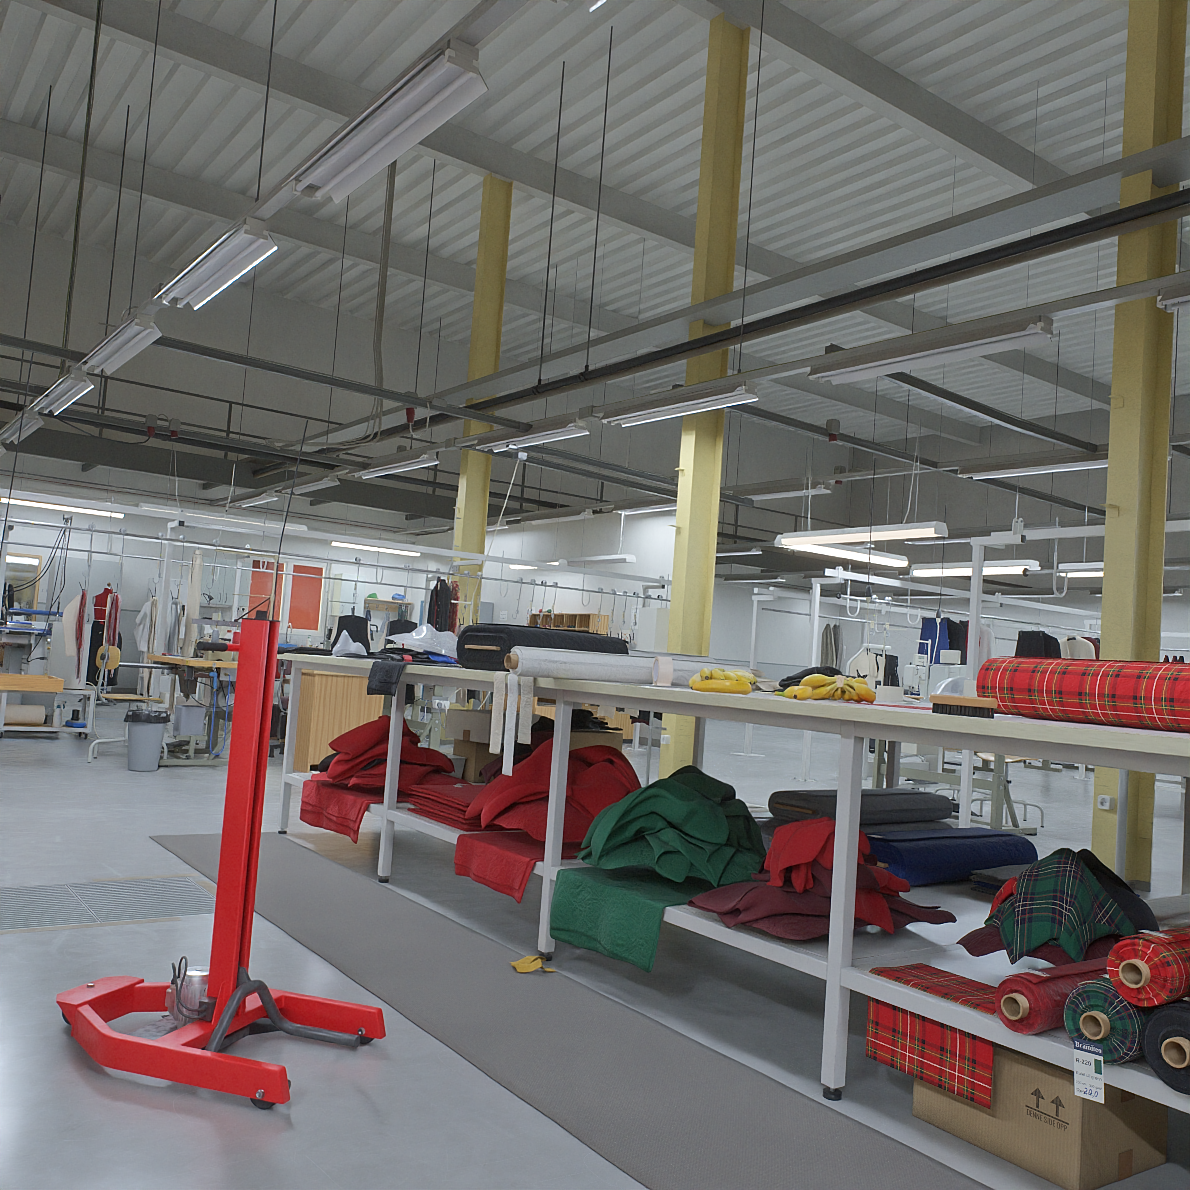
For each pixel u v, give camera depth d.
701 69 10.245
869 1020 2.448
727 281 8.668
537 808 3.705
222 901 2.481
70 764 7.500
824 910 2.701
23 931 3.349
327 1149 2.046
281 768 8.160
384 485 18.751
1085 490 20.919
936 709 2.335
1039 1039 2.074
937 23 9.185
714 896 2.859
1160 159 5.454
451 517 18.388
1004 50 9.618
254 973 3.092
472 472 11.632
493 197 11.810
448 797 4.130
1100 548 20.564
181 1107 2.183
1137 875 5.560
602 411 8.526
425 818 4.251
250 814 2.490
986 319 5.738
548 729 5.338
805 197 12.781
